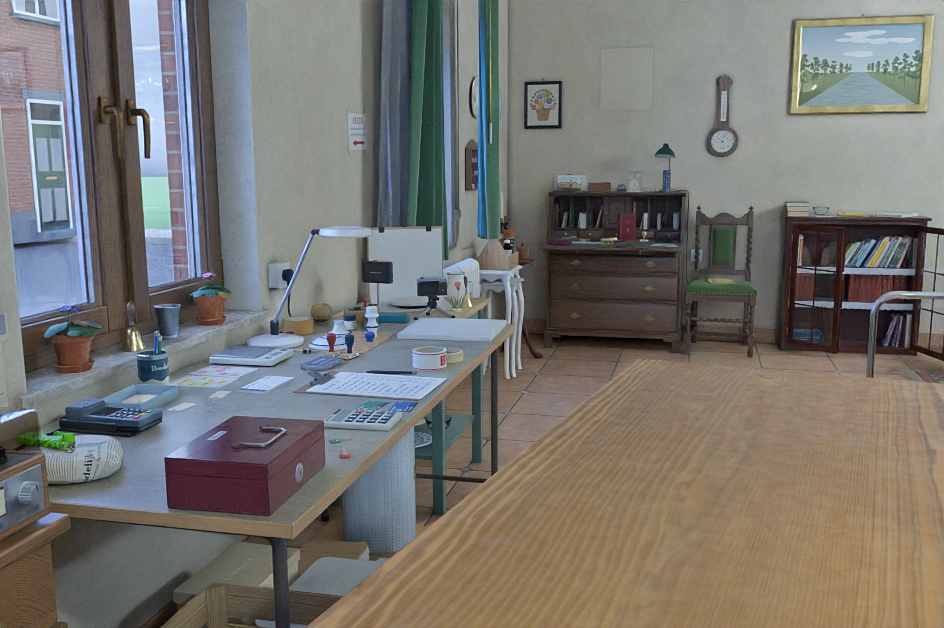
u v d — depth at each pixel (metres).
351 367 2.508
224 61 2.873
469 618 0.833
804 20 6.087
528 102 6.625
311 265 3.372
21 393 1.937
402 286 3.874
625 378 1.729
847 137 6.167
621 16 6.380
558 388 5.284
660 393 1.619
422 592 0.883
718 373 1.765
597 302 6.286
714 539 1.001
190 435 1.900
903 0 5.948
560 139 6.624
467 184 5.528
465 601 0.865
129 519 1.503
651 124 6.455
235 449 1.525
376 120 3.989
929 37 5.929
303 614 2.180
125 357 2.299
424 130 3.921
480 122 5.050
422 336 2.883
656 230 6.353
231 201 2.949
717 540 0.998
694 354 6.168
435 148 3.970
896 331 6.131
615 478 1.193
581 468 1.232
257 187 2.938
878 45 6.021
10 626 1.303
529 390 5.242
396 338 2.908
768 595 0.873
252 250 2.961
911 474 1.201
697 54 6.304
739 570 0.926
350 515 3.026
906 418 1.456
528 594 0.878
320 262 3.451
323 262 3.479
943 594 0.873
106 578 2.244
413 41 3.781
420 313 3.386
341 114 3.600
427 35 3.846
